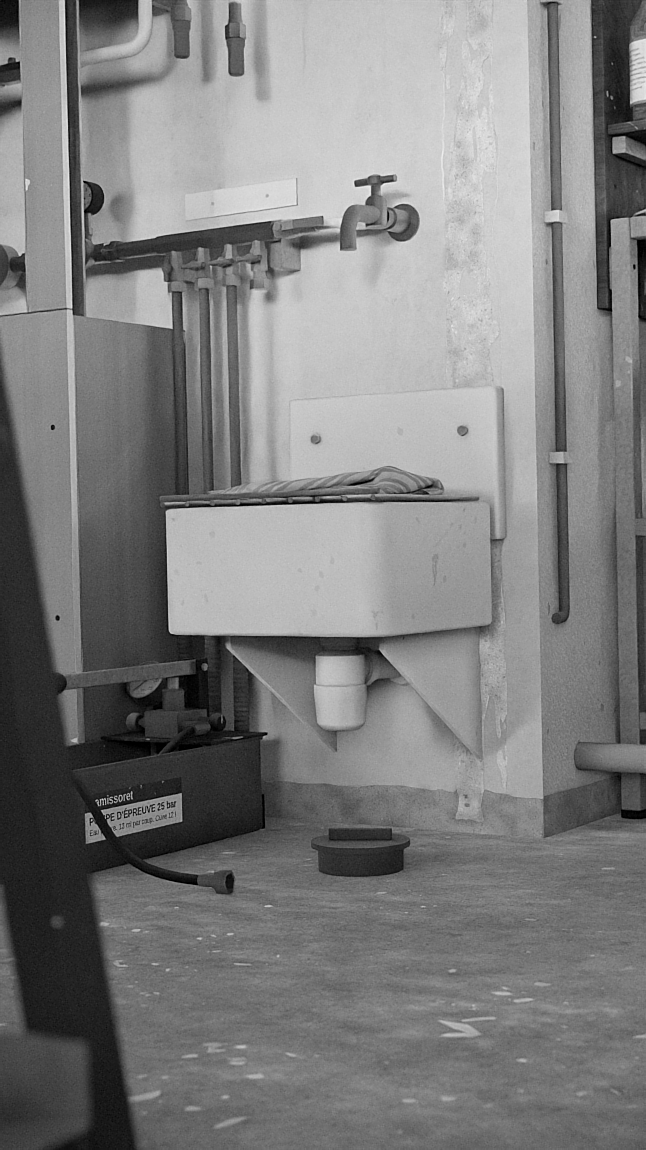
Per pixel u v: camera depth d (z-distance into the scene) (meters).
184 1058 1.484
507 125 2.508
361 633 2.254
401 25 2.593
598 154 2.658
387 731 2.640
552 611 2.538
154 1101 1.372
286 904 2.098
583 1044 1.499
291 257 2.675
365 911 2.049
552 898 2.099
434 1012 1.609
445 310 2.568
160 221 2.834
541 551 2.511
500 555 2.534
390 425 2.588
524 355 2.504
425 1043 1.512
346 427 2.627
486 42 2.520
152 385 2.745
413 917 2.011
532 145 2.497
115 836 2.230
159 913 2.064
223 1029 1.569
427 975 1.745
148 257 2.849
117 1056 0.707
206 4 2.775
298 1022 1.586
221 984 1.728
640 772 2.548
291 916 2.031
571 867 2.290
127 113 2.863
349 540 2.259
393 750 2.636
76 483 2.598
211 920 2.019
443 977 1.736
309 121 2.681
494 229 2.523
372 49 2.620
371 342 2.635
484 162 2.528
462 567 2.416
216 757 2.542
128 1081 1.424
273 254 2.661
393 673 2.568
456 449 2.532
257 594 2.336
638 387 2.664
